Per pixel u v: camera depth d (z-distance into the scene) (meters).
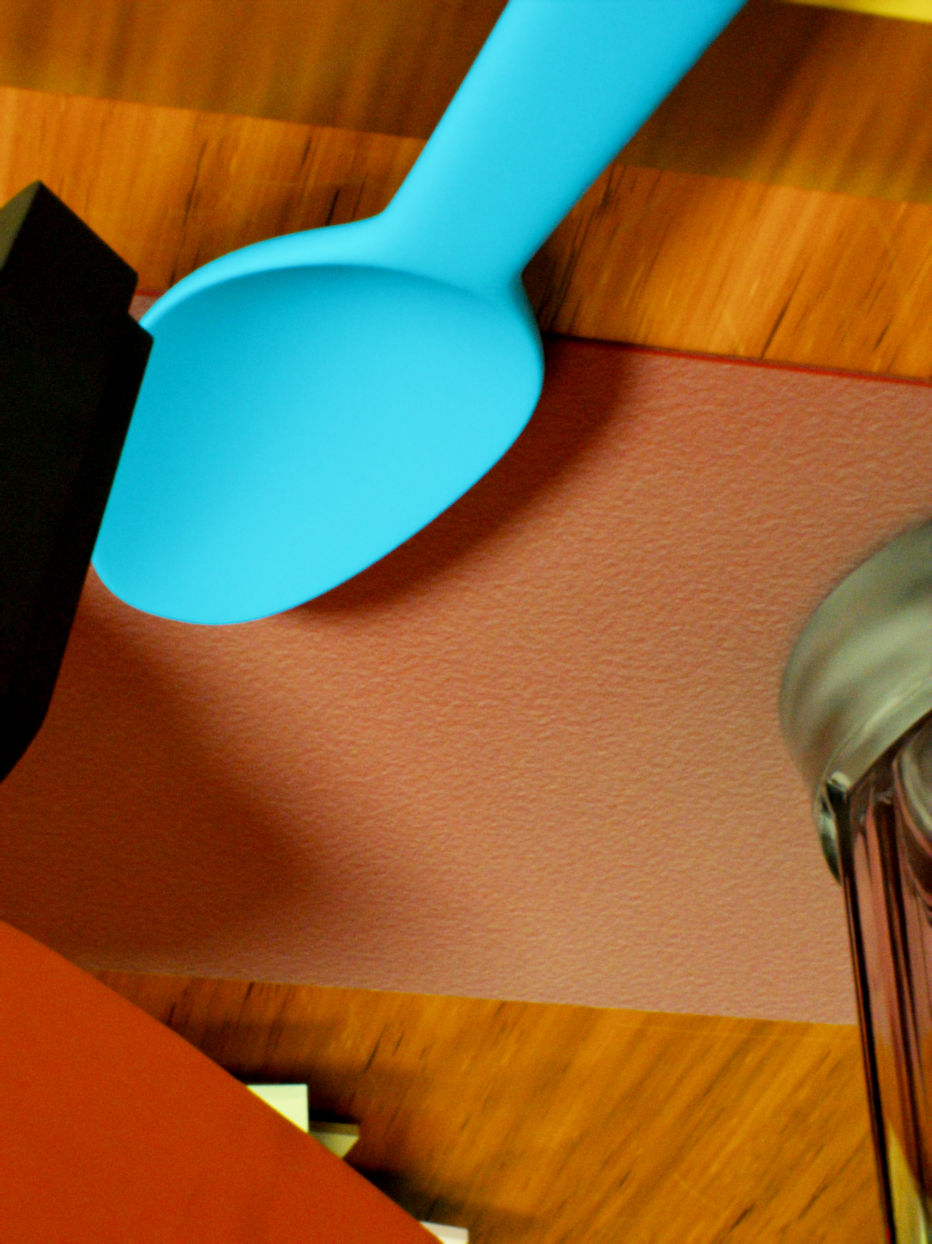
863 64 0.244
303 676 0.313
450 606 0.304
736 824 0.340
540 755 0.327
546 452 0.284
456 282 0.247
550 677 0.315
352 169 0.253
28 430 0.099
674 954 0.365
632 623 0.307
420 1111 0.399
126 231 0.258
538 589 0.302
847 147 0.252
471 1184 0.419
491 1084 0.394
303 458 0.275
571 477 0.287
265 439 0.274
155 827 0.337
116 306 0.114
